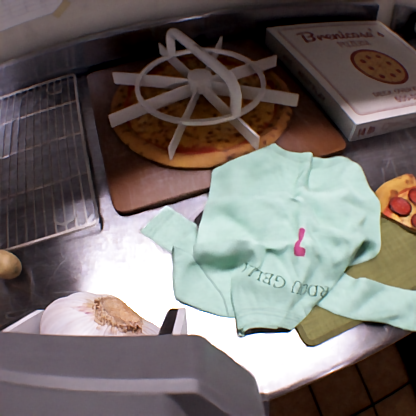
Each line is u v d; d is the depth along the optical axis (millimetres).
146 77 643
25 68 689
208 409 67
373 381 1112
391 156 577
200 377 70
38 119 675
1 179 583
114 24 721
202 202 534
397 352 1164
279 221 469
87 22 695
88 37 693
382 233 483
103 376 70
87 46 703
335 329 408
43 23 659
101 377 70
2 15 600
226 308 433
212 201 516
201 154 559
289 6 760
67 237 507
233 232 485
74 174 580
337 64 673
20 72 691
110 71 737
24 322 135
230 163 526
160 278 464
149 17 734
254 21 773
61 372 71
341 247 440
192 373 71
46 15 646
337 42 731
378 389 1090
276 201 475
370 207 492
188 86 614
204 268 460
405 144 594
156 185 540
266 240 455
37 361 76
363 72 657
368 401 1069
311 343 400
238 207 485
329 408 1074
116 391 67
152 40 742
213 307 434
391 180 533
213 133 593
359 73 655
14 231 517
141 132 602
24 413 58
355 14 817
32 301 448
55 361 76
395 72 662
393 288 429
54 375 70
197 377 70
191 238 482
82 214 530
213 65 532
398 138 603
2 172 593
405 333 399
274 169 541
